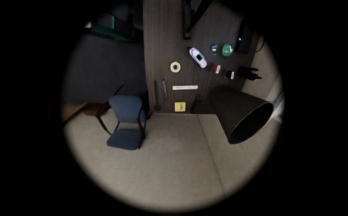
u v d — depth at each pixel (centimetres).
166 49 37.5
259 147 31.5
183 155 81.7
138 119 70.9
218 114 39.3
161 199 45.8
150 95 51.9
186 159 77.6
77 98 136.5
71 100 139.6
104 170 58.3
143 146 88.8
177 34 33.7
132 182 54.7
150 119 131.7
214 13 27.4
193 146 91.7
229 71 37.6
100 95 133.0
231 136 36.4
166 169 68.1
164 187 54.0
